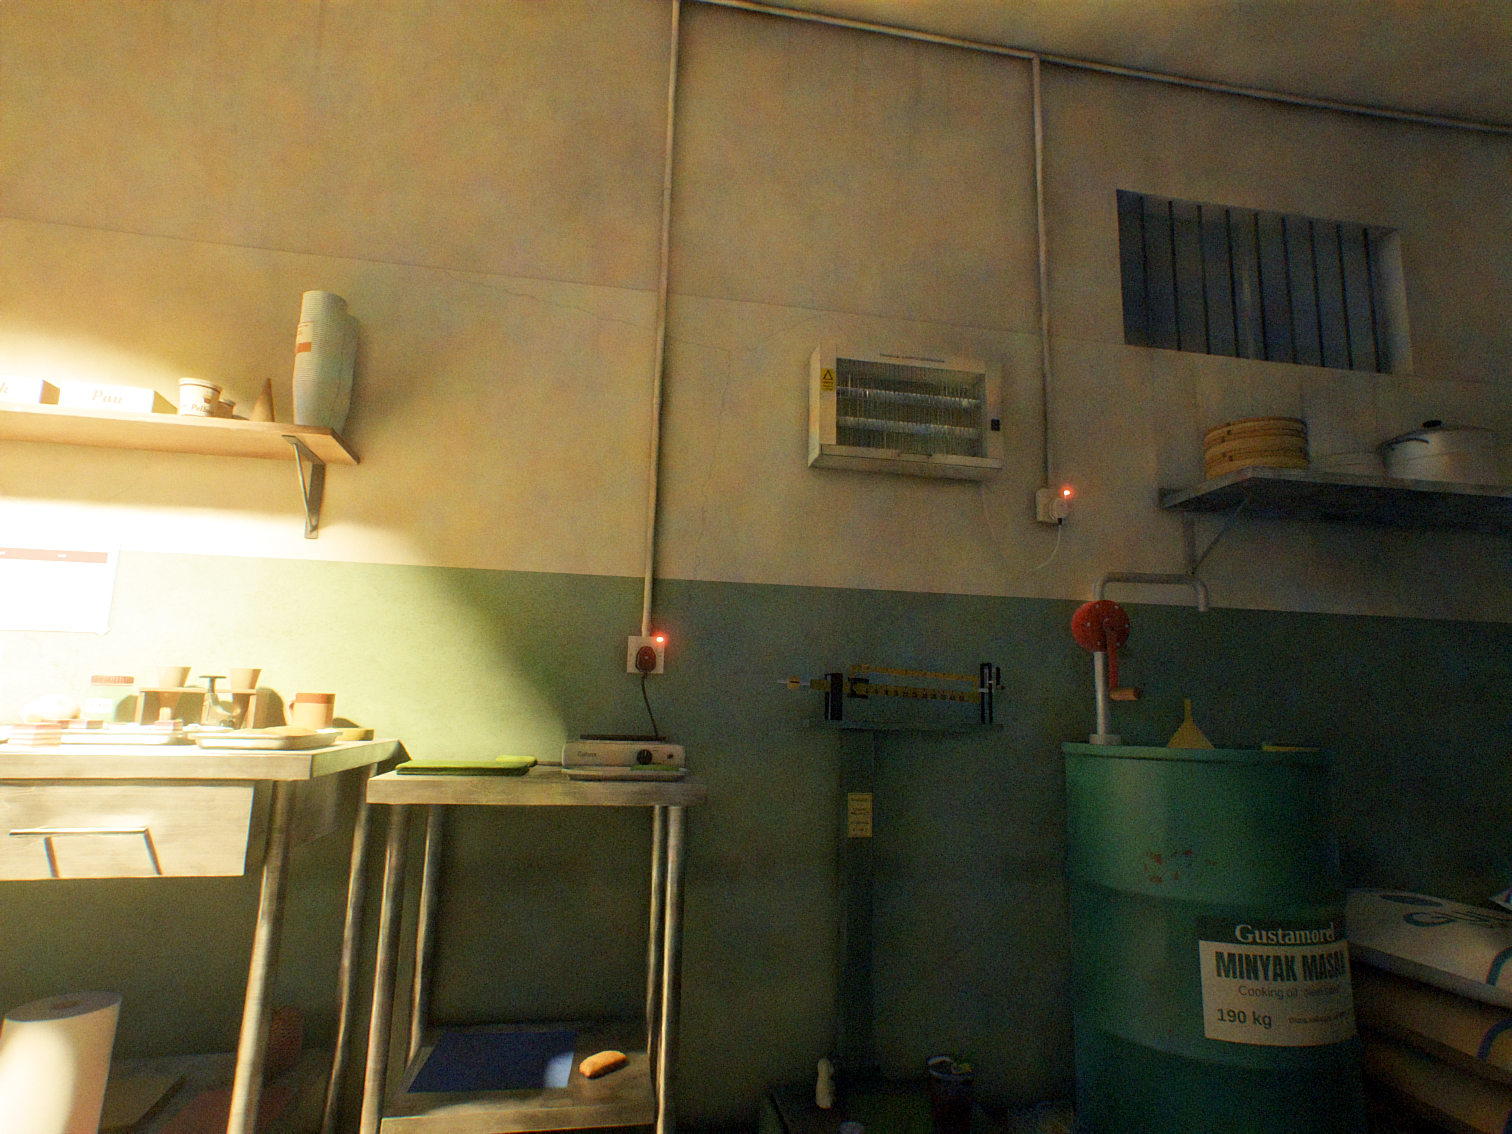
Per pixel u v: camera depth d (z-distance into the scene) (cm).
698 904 207.6
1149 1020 177.2
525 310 223.7
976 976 217.0
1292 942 171.7
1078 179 263.0
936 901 218.2
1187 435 254.5
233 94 219.6
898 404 226.9
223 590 199.6
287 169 219.0
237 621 199.1
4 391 181.1
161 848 133.1
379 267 218.6
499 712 206.4
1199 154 273.0
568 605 213.5
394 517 209.3
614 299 228.7
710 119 243.3
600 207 232.8
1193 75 273.4
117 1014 142.5
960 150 256.8
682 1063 201.1
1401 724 251.7
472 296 221.8
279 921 137.4
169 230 211.3
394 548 208.2
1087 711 234.2
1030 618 235.6
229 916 189.2
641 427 224.3
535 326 223.5
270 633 200.0
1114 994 184.0
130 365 204.0
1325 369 267.7
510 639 209.6
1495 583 266.0
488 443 216.4
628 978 202.0
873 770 220.7
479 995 195.7
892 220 248.7
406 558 208.3
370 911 194.4
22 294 202.4
